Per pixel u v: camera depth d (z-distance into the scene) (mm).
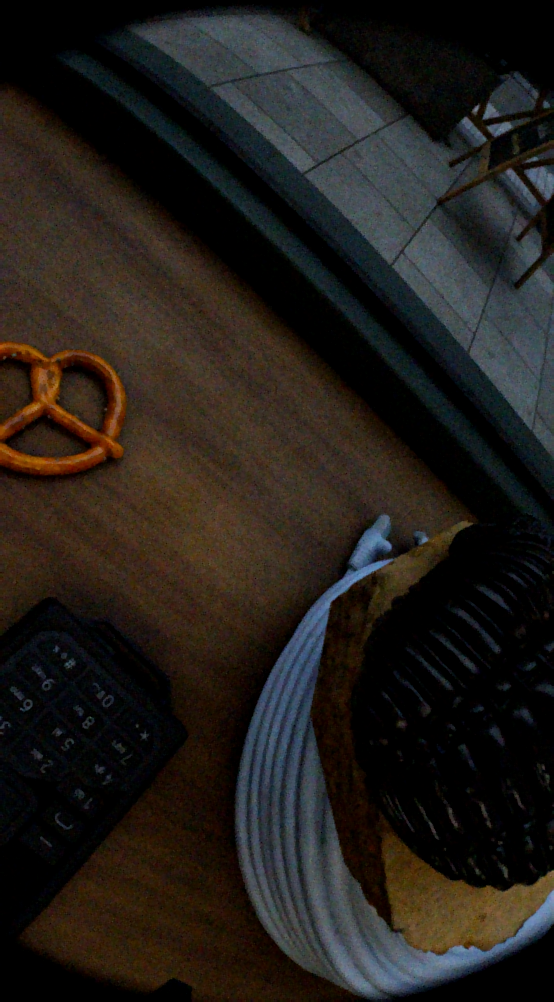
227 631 163
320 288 206
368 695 74
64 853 106
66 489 147
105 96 173
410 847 74
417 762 66
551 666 70
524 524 102
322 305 210
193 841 136
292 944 115
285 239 202
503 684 68
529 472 249
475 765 63
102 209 183
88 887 117
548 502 258
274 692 139
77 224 175
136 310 179
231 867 139
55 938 107
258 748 132
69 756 114
